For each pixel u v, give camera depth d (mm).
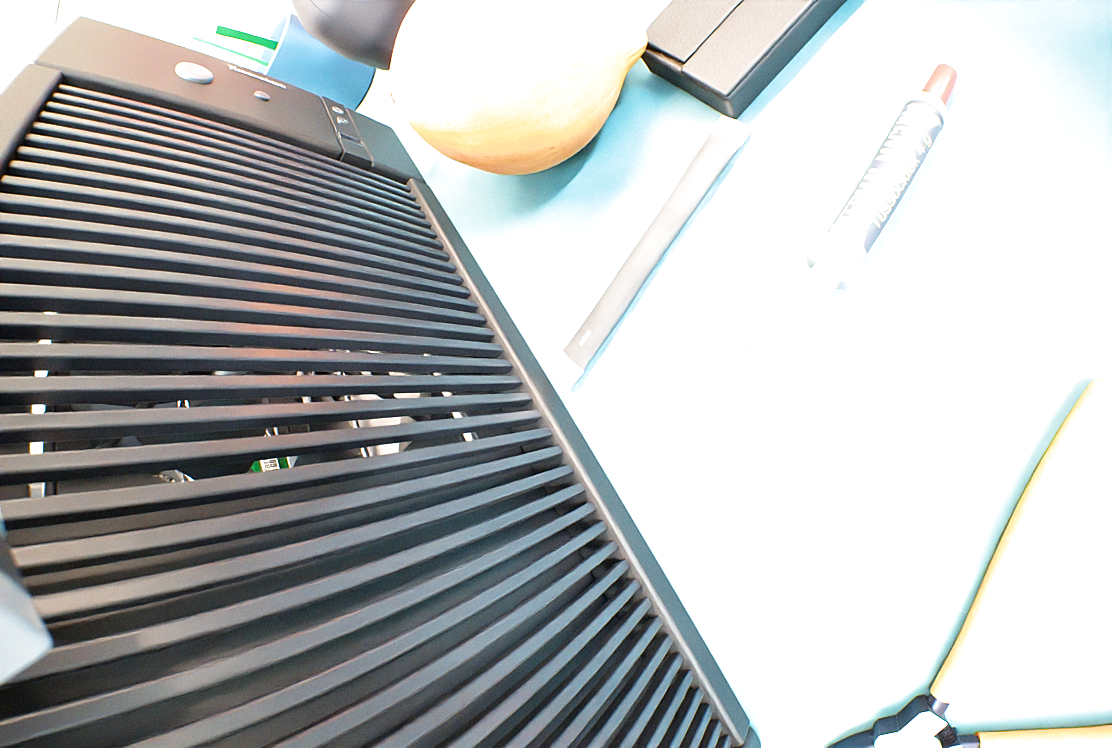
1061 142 53
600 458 150
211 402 93
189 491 56
